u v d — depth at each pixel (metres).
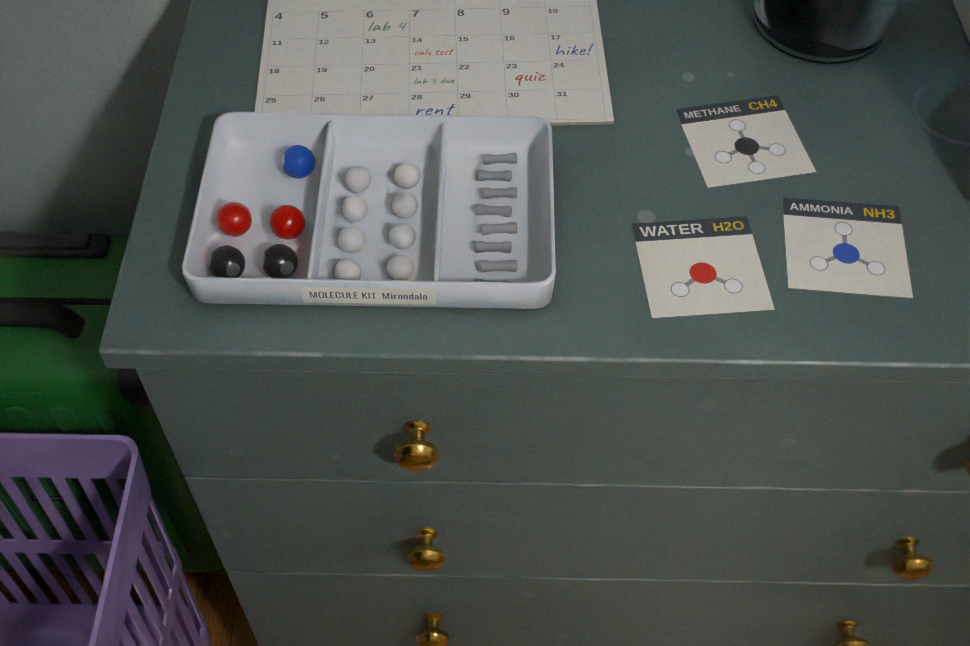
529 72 0.907
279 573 1.072
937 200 0.831
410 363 0.754
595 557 1.028
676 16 0.953
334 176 0.839
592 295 0.778
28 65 1.153
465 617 1.153
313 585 1.093
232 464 0.898
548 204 0.797
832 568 1.038
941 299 0.777
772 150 0.860
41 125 1.222
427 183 0.835
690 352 0.750
